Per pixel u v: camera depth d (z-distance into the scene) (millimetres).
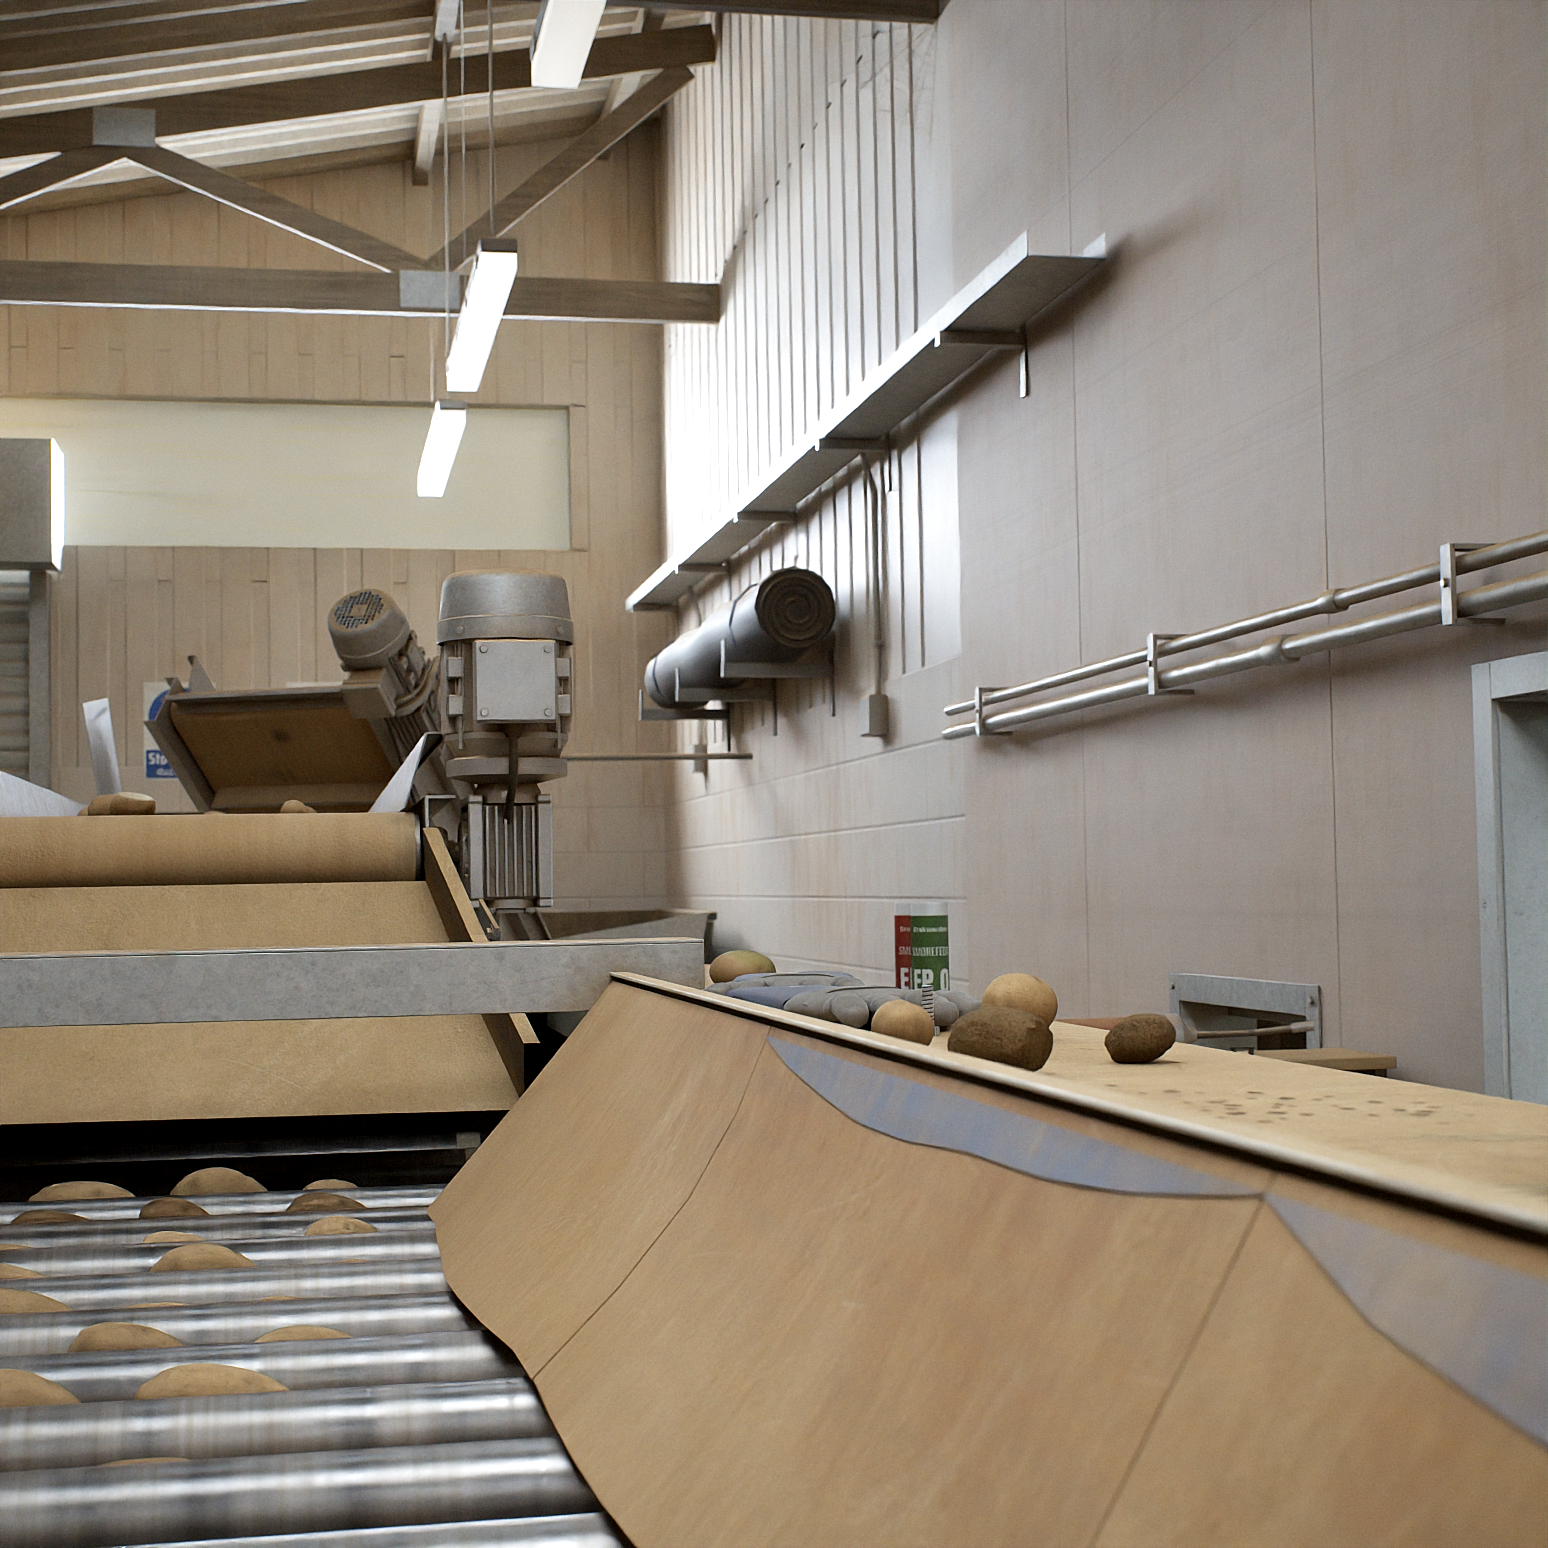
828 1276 970
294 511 10380
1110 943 4684
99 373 10127
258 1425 1273
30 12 7925
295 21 8587
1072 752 4906
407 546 10471
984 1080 931
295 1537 1006
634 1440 1042
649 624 10548
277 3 8281
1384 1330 530
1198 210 4190
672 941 2010
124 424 10254
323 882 2490
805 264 7509
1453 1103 1066
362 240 8767
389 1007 1960
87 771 10036
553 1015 2578
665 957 2008
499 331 10479
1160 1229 678
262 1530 1120
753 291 8344
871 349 6615
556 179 8922
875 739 6608
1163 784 4386
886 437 6428
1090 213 4765
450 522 10514
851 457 6677
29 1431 1253
